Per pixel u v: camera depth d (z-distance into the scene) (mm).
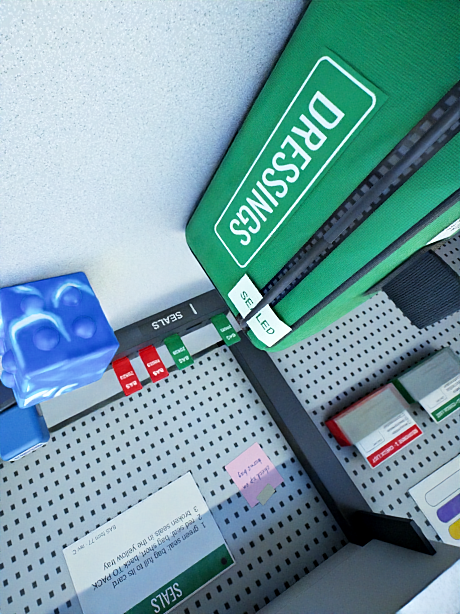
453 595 394
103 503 618
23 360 216
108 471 642
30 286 247
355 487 603
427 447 674
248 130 203
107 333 246
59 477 635
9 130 154
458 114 124
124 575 570
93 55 145
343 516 584
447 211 140
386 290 192
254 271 223
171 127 197
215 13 155
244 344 719
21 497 619
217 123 211
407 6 131
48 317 238
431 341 775
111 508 615
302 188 181
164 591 562
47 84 146
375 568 491
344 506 590
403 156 141
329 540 601
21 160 169
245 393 713
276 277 209
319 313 198
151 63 160
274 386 681
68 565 575
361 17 144
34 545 587
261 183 202
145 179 222
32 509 611
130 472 642
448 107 127
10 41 127
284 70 177
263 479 641
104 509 614
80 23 133
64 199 203
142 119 183
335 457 624
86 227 232
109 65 152
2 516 605
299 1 170
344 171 162
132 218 248
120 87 162
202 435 674
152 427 679
